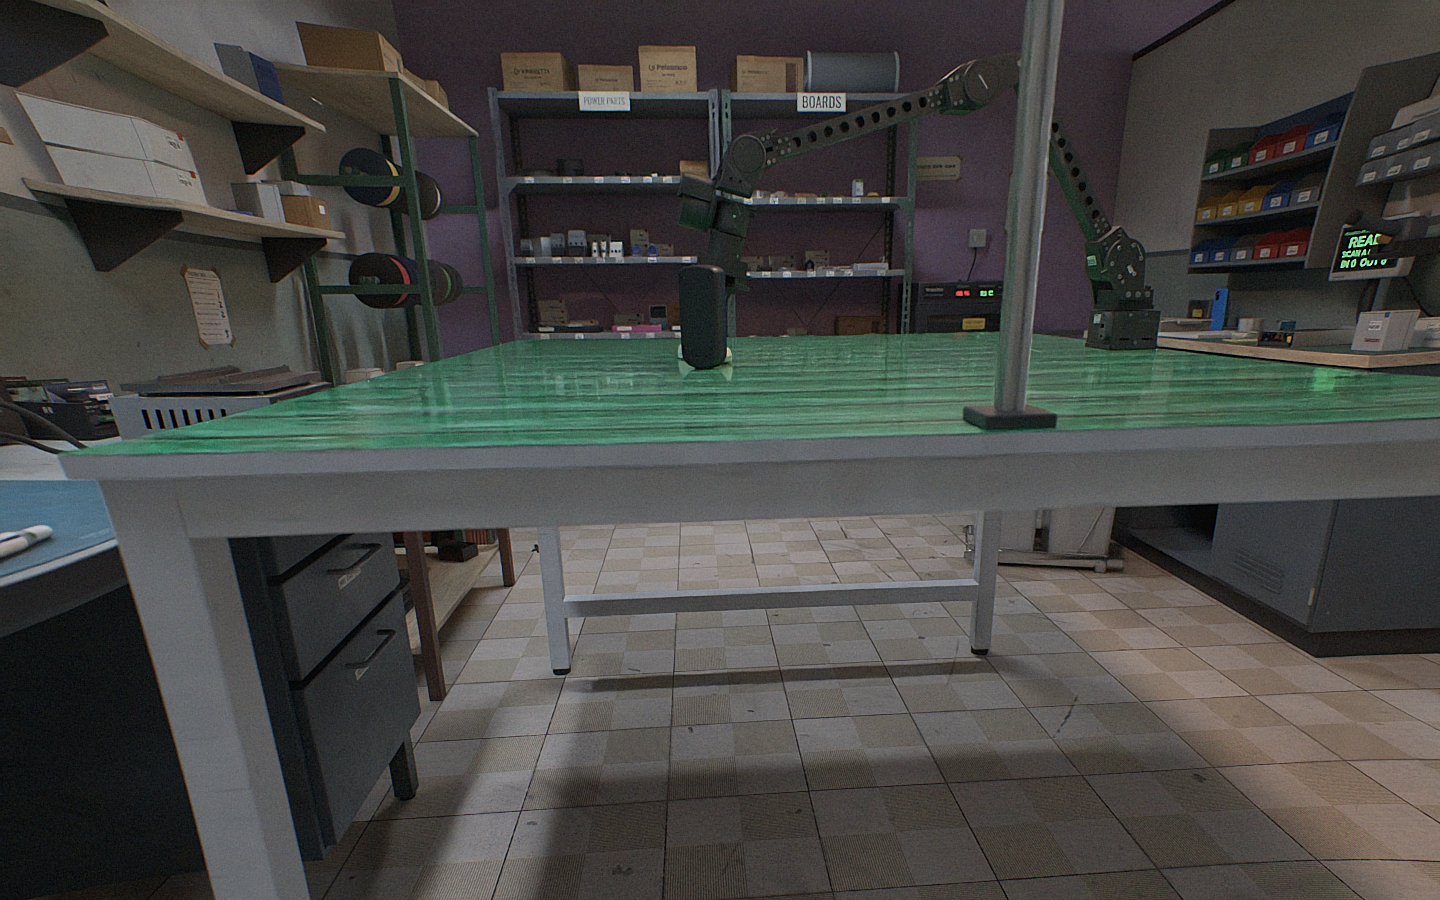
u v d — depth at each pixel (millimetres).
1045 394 869
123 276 1929
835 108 3654
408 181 2680
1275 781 1760
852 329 4247
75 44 1746
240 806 707
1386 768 1811
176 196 1820
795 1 3913
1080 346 1553
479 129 3963
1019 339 659
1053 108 1332
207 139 2290
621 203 4122
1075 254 4401
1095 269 1447
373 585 1463
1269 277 3215
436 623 2253
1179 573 2972
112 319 1883
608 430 683
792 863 1523
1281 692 2141
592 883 1481
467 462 620
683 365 1297
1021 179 617
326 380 2851
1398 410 716
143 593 642
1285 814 1651
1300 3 3130
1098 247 1409
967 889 1454
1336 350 2203
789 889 1458
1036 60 592
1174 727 1978
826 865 1517
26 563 731
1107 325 1438
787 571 3107
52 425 1115
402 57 3846
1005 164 4226
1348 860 1526
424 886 1480
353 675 1366
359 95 2817
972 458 662
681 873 1502
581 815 1672
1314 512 2230
